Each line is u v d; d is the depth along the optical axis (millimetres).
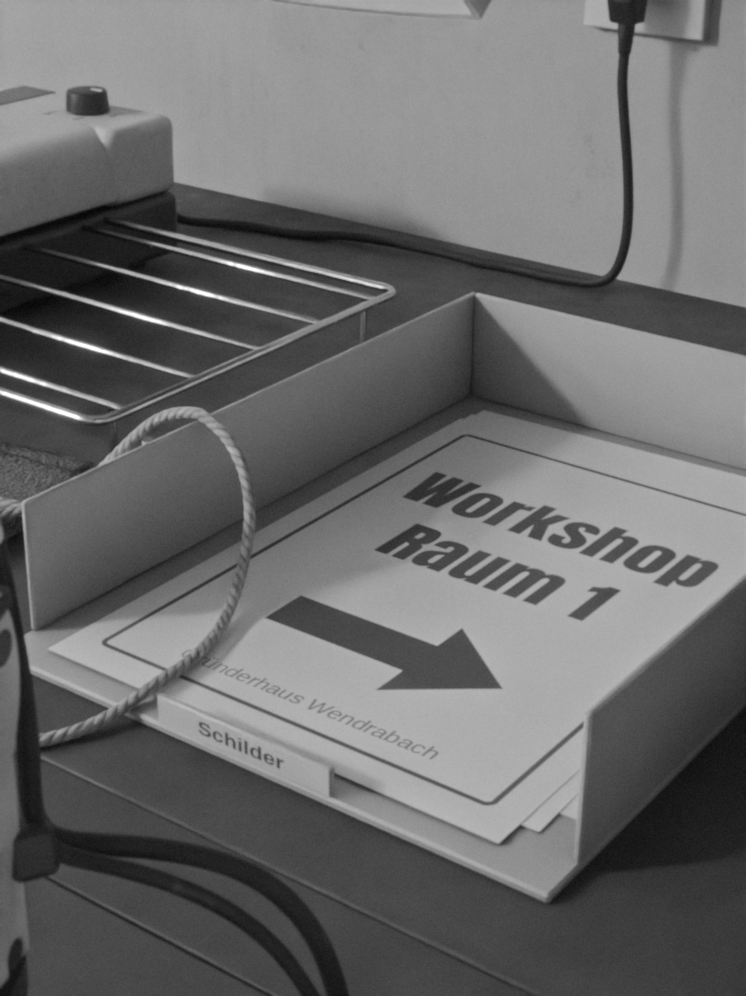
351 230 1230
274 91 1257
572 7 1093
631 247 1126
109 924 547
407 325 871
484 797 601
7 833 399
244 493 735
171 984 522
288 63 1241
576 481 838
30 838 403
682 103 1071
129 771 623
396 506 810
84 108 1110
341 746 628
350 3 638
